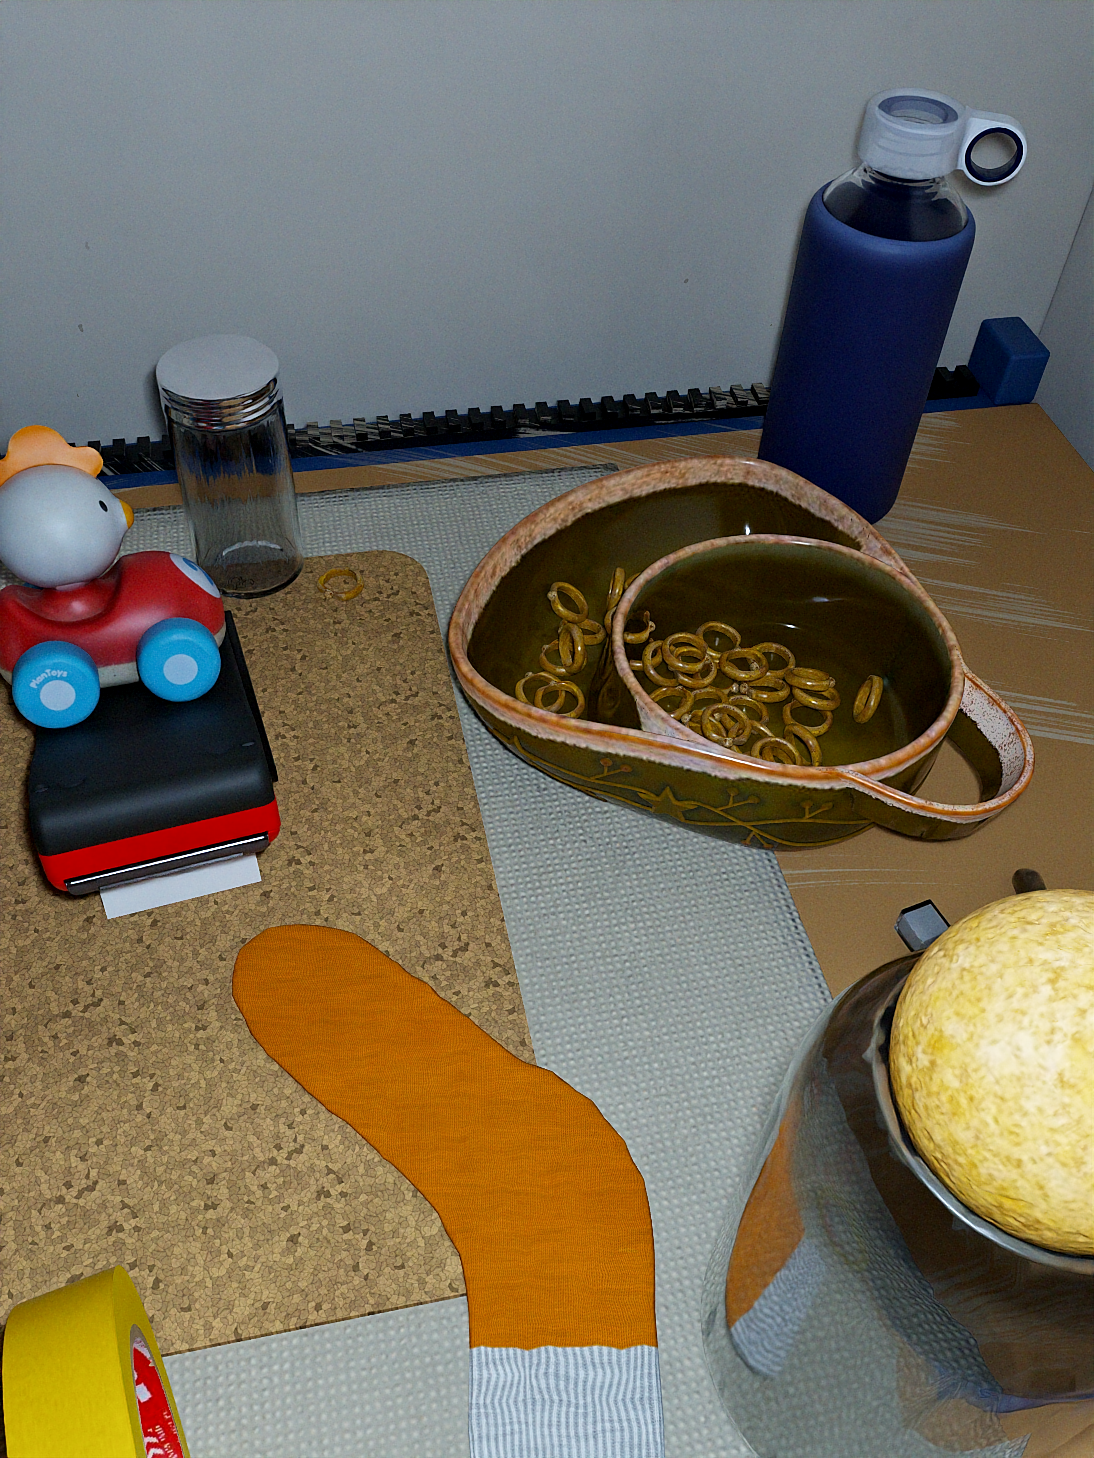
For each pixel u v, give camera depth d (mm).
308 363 702
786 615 581
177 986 455
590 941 478
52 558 461
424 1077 433
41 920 471
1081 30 653
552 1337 381
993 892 501
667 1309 390
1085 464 695
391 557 616
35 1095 426
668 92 633
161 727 456
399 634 580
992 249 738
